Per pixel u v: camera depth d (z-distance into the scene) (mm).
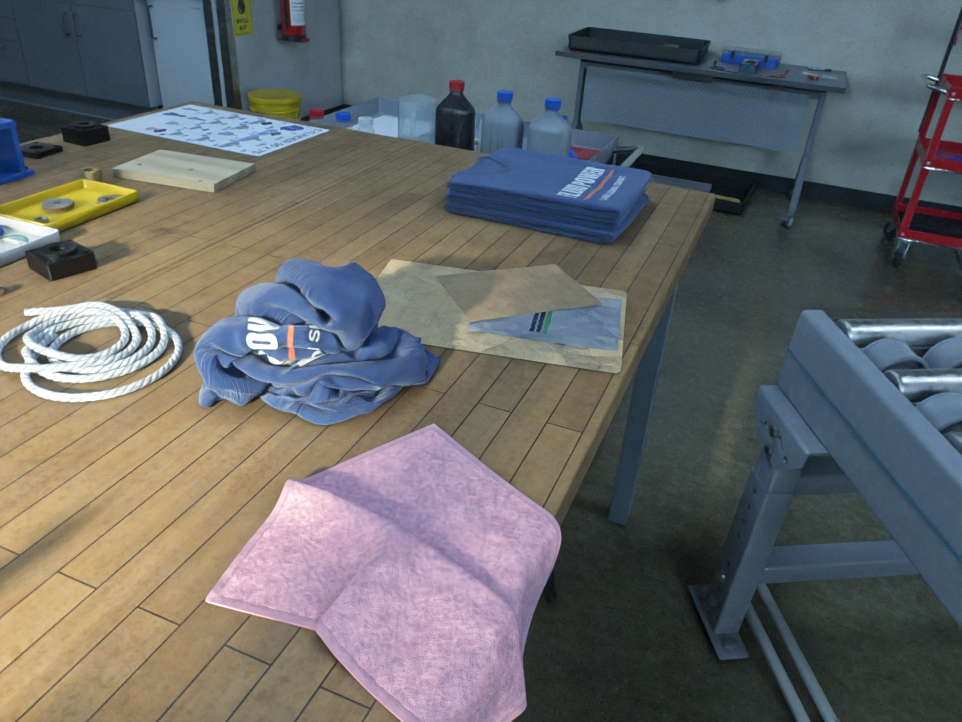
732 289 3397
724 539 2002
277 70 4804
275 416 826
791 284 3488
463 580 627
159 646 566
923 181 3553
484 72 5074
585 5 4642
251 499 710
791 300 3336
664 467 2251
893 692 1627
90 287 1061
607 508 2078
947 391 1226
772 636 1736
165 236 1234
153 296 1050
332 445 788
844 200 4575
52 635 568
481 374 928
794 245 3928
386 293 1102
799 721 1491
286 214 1354
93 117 5210
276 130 1833
